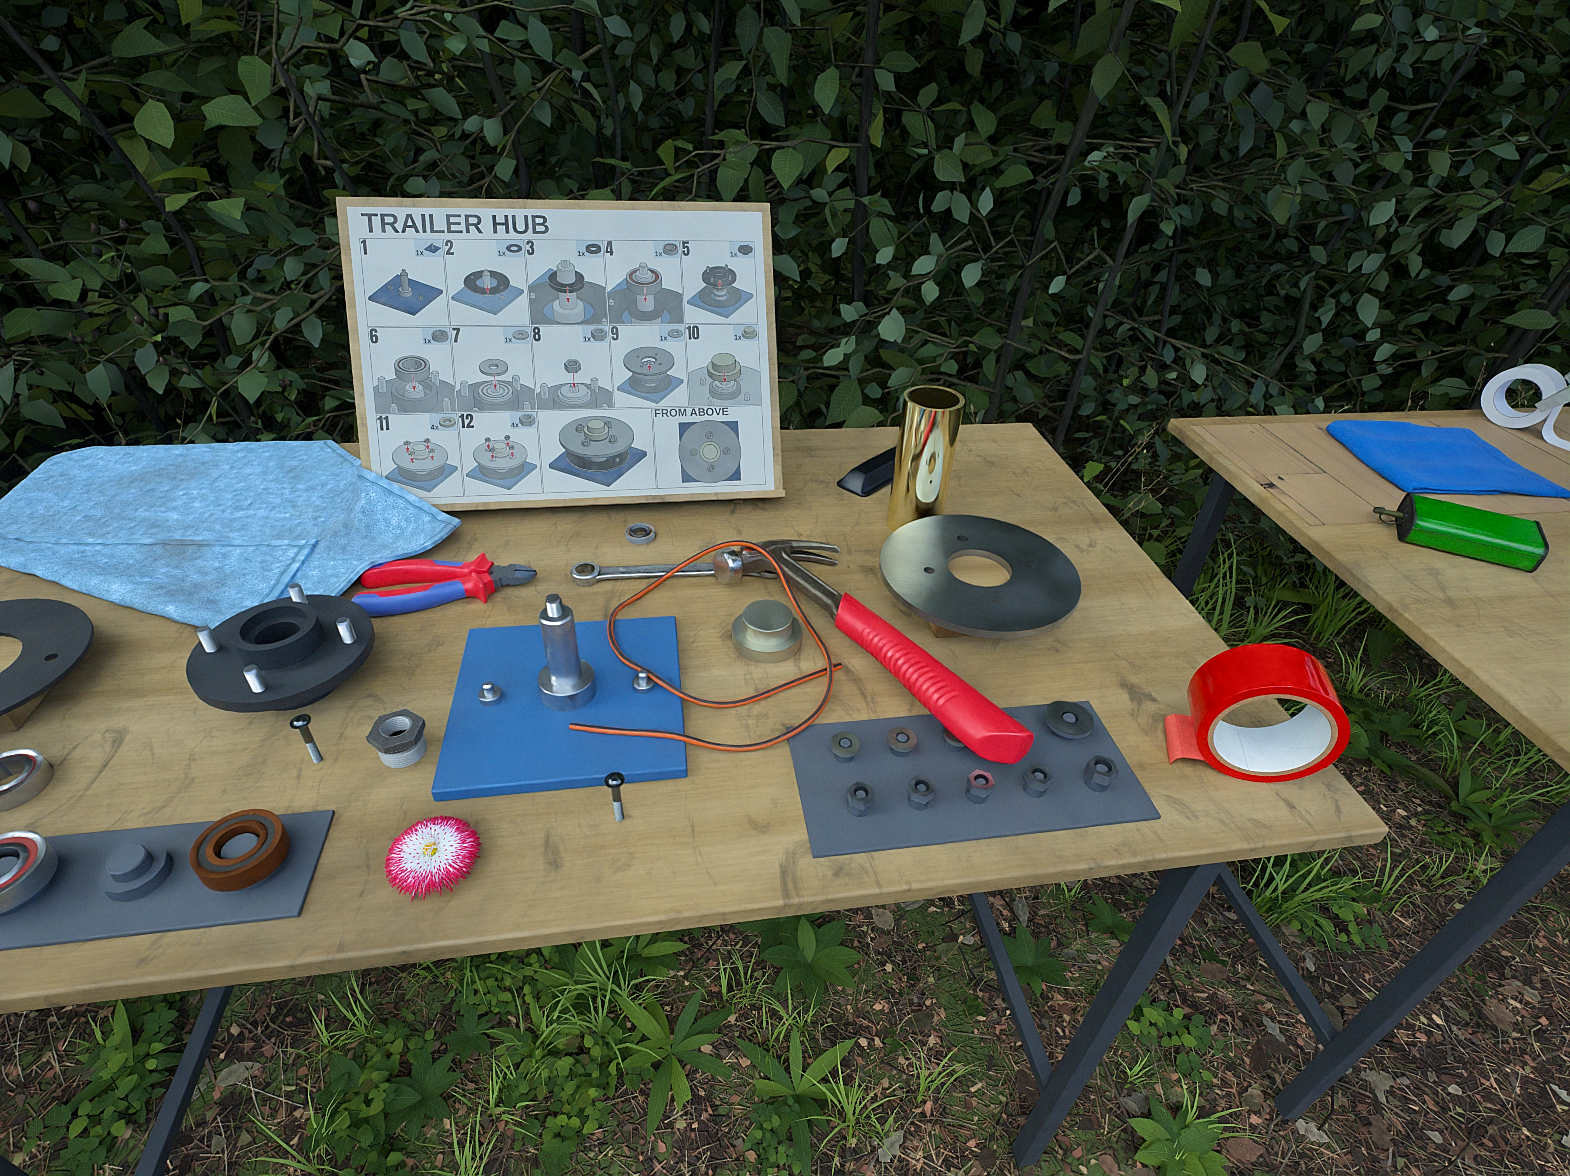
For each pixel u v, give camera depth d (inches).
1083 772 24.45
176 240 76.85
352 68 84.47
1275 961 44.46
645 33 64.76
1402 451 42.60
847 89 56.15
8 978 18.34
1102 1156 42.63
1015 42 56.50
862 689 27.09
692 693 26.57
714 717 25.76
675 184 61.30
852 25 63.30
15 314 49.95
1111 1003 31.83
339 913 19.94
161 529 32.25
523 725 24.49
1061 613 28.46
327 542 31.79
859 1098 42.67
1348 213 60.67
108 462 36.13
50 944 18.94
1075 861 22.12
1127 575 33.13
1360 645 77.83
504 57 53.85
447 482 33.50
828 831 22.34
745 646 27.74
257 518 33.18
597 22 47.82
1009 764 24.57
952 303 74.31
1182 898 27.11
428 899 20.35
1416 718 69.27
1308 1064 42.42
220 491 34.68
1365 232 85.91
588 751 23.80
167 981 18.58
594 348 33.95
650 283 34.07
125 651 26.89
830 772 24.00
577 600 30.16
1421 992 36.02
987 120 64.16
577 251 33.50
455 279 32.85
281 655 24.17
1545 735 27.07
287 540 31.78
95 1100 41.86
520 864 21.26
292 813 22.00
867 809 22.70
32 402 47.35
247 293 66.48
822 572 32.30
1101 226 99.26
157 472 35.67
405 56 81.85
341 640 25.50
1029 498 37.76
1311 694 22.35
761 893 20.91
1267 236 99.93
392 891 20.48
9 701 23.16
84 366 62.83
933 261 56.74
